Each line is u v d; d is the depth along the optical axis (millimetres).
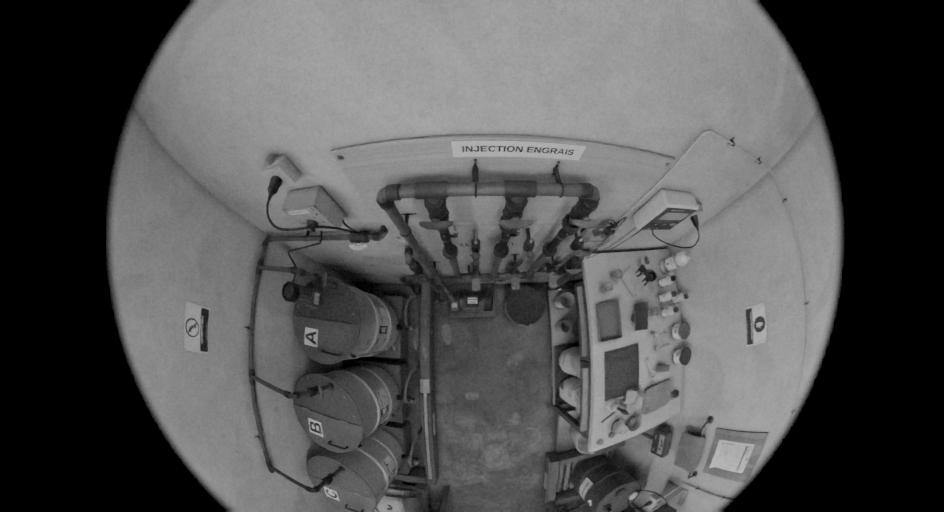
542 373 1626
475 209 716
